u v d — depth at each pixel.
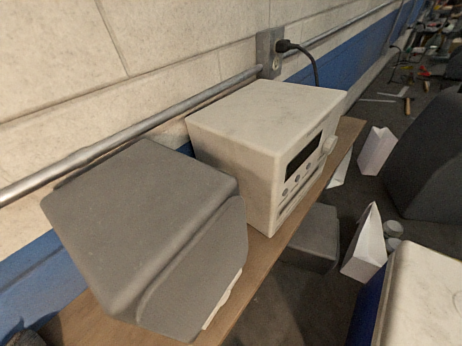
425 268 0.445
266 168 0.280
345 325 0.648
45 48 0.216
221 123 0.334
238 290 0.348
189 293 0.199
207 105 0.436
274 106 0.358
